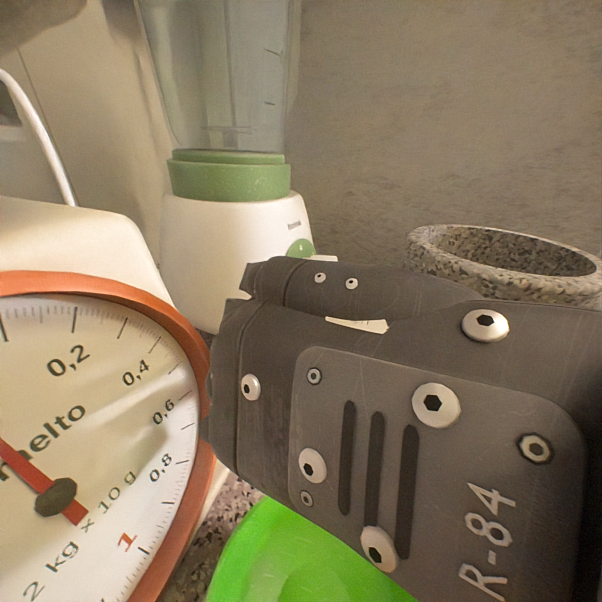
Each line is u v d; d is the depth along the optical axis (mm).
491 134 299
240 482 159
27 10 75
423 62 293
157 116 381
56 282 76
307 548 128
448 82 292
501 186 317
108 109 321
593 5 233
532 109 277
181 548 119
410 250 214
